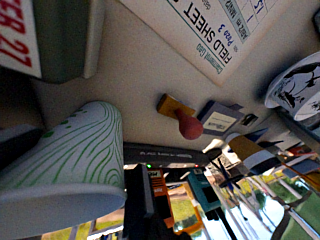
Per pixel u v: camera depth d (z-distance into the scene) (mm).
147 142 200
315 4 114
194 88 145
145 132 179
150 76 118
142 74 114
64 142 56
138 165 78
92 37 66
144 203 51
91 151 58
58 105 112
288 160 958
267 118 276
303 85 135
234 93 175
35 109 98
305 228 699
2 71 66
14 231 58
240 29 109
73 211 79
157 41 98
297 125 196
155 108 150
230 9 95
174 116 147
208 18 96
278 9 107
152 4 80
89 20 60
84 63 72
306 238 596
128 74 110
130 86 119
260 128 308
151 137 193
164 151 210
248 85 171
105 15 78
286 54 150
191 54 113
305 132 187
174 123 184
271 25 116
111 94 119
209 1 88
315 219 833
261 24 112
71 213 77
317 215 894
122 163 79
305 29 131
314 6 116
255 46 128
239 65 140
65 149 52
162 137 203
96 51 80
